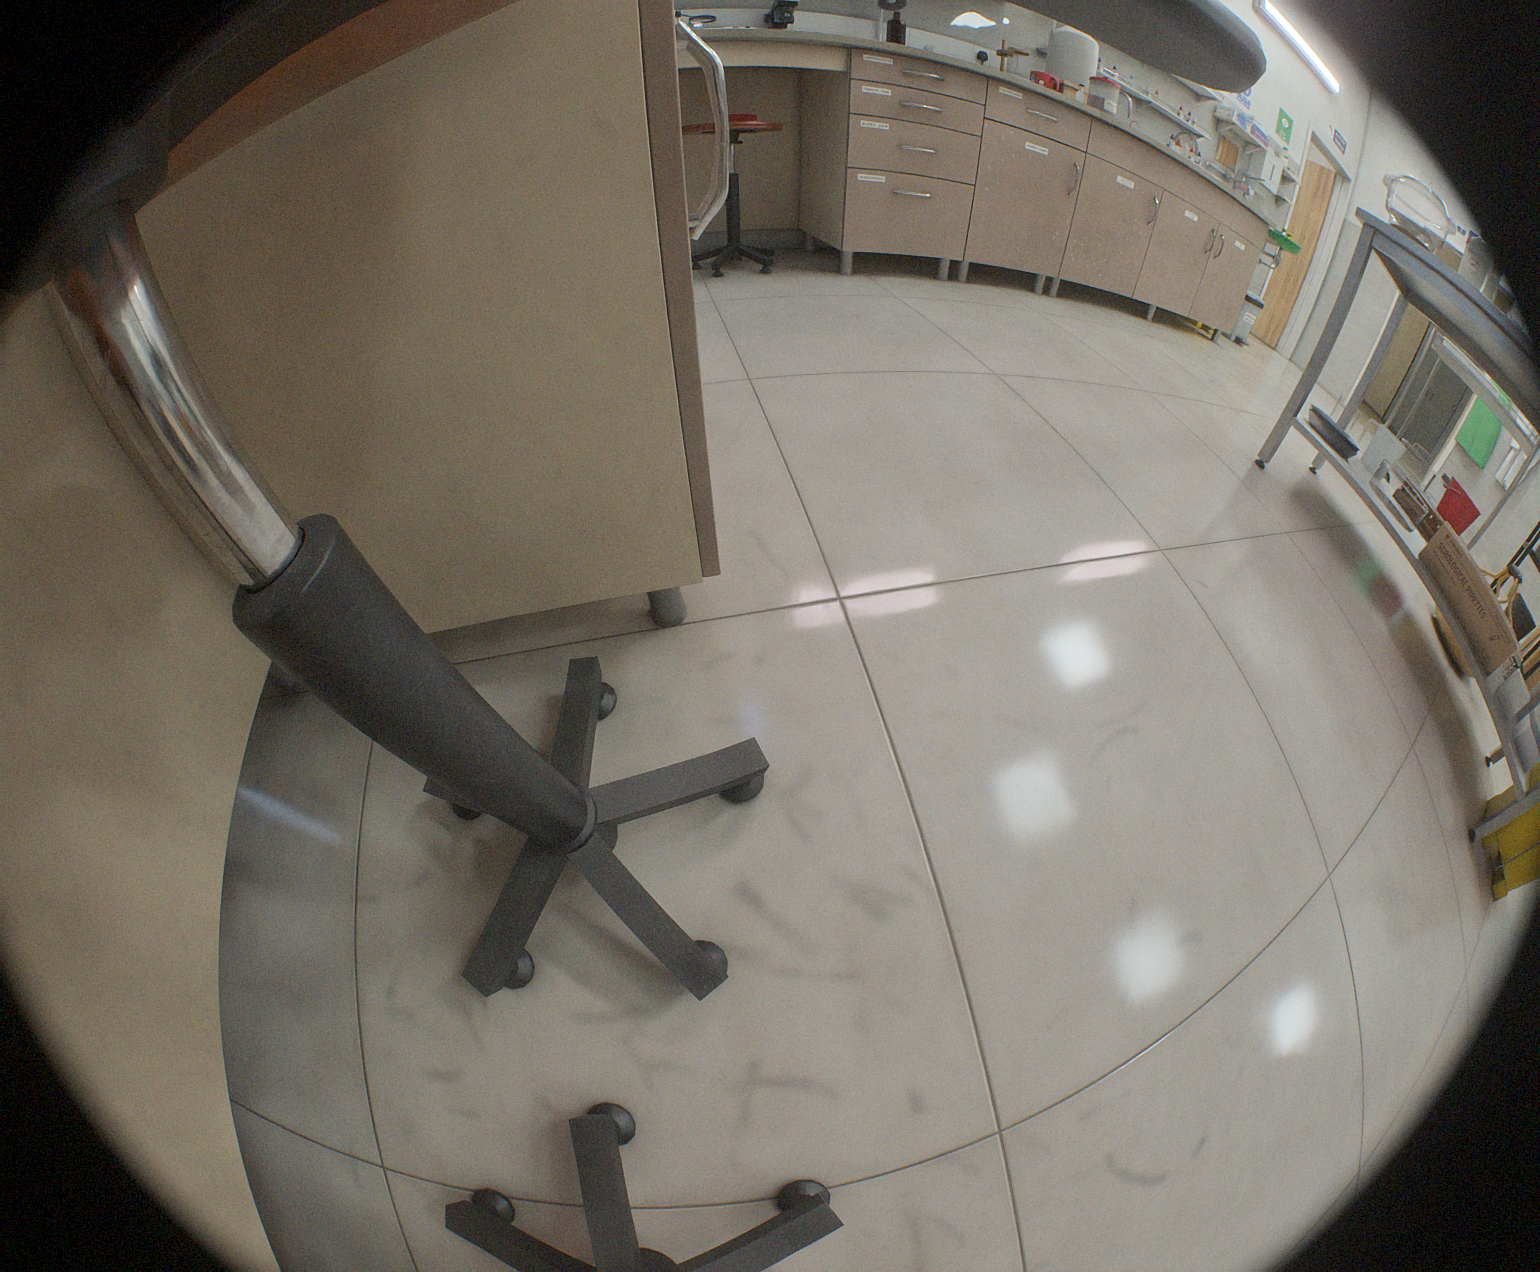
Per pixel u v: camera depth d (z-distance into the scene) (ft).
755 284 4.524
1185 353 4.588
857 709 1.634
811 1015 1.077
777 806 1.448
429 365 0.788
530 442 1.014
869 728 1.592
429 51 0.282
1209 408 3.438
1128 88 2.880
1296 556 2.141
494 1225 0.504
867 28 2.931
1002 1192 0.654
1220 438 3.038
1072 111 2.762
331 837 1.306
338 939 1.088
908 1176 0.745
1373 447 2.891
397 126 0.378
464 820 1.397
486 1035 0.991
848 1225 0.654
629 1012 1.079
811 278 4.696
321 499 0.935
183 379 0.175
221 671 0.936
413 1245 0.416
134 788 0.514
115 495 0.499
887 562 2.025
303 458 0.828
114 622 0.519
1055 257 4.547
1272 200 3.741
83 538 0.399
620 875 1.081
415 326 0.710
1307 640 1.717
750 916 1.253
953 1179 0.716
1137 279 4.691
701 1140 0.849
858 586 1.949
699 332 3.612
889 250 4.521
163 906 0.485
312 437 0.799
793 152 4.596
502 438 0.985
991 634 1.801
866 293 4.360
